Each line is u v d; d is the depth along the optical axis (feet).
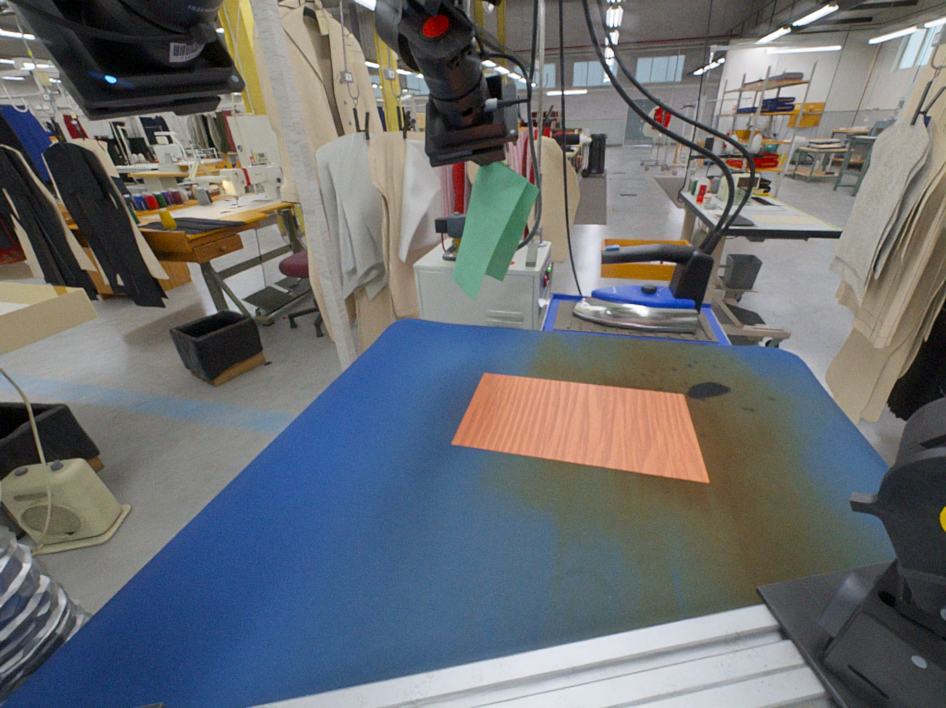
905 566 0.692
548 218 5.448
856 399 5.065
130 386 7.646
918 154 3.673
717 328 2.637
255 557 1.313
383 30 1.259
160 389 7.525
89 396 7.393
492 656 1.053
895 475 0.656
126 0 0.714
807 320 9.219
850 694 0.819
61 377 8.009
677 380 2.128
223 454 5.957
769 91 35.543
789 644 0.916
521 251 3.341
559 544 1.326
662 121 34.008
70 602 1.234
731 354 2.295
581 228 17.700
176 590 1.212
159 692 1.004
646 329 2.585
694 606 1.146
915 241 4.034
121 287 7.683
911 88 27.637
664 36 61.780
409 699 0.849
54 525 4.535
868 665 0.779
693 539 1.327
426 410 1.970
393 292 5.500
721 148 38.361
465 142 1.435
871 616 0.753
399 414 1.948
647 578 1.220
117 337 9.522
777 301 10.200
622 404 1.959
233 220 8.394
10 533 1.109
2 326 3.032
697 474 1.563
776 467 1.584
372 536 1.372
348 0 28.034
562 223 5.563
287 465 1.649
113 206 6.796
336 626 1.128
